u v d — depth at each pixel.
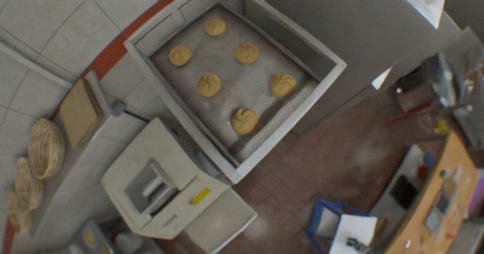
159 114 1.148
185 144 1.060
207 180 0.970
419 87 1.559
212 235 1.171
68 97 0.457
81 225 1.069
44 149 0.419
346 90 0.864
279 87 0.611
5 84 0.220
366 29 0.525
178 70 0.674
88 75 0.519
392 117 2.312
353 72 0.733
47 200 0.381
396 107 2.353
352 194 2.045
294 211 2.004
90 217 1.146
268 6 0.571
